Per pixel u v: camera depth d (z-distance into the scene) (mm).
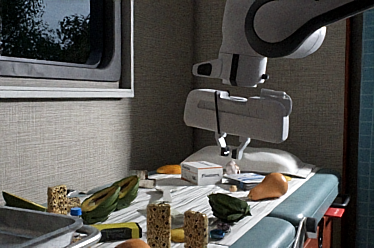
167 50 1901
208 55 2108
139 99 1712
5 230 499
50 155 1289
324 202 1337
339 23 1851
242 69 792
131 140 1670
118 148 1596
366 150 1671
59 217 472
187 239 731
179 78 2010
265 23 673
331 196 1466
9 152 1154
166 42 1891
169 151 1945
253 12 688
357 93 1930
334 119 1880
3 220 505
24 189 1204
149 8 1758
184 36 2042
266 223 980
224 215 954
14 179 1172
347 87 1848
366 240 1686
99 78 1470
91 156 1459
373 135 1663
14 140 1168
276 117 791
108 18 1544
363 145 1676
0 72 1110
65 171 1348
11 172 1162
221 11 2069
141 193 1261
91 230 466
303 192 1298
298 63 1931
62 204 933
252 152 1637
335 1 645
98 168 1494
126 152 1643
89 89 1372
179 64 2006
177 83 1994
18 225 495
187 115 877
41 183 1260
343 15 646
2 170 1136
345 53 1847
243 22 780
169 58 1919
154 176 1528
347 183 1922
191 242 726
